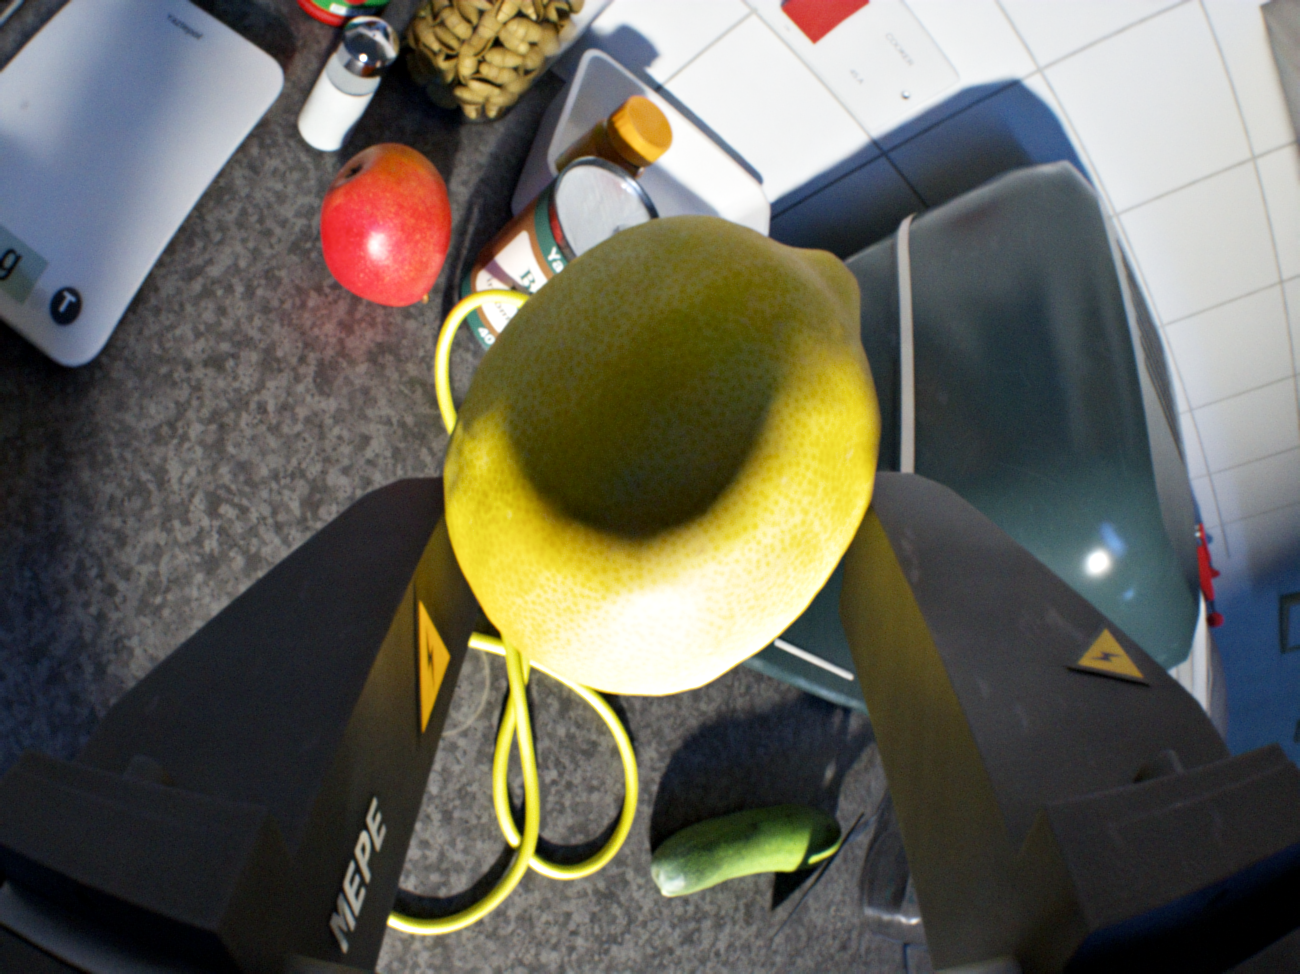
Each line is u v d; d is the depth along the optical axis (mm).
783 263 94
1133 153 417
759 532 88
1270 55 280
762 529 89
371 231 334
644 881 429
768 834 449
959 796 67
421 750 94
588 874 407
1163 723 62
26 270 255
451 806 366
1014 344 334
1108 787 56
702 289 89
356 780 73
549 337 93
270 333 354
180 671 78
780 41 456
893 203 553
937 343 379
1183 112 364
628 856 426
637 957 413
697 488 86
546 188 363
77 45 275
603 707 430
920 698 82
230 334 339
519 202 453
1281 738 1581
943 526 100
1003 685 71
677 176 552
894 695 93
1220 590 923
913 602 87
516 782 392
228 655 81
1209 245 446
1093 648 74
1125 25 335
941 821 71
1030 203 351
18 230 252
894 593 95
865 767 589
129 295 291
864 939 553
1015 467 313
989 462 326
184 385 320
